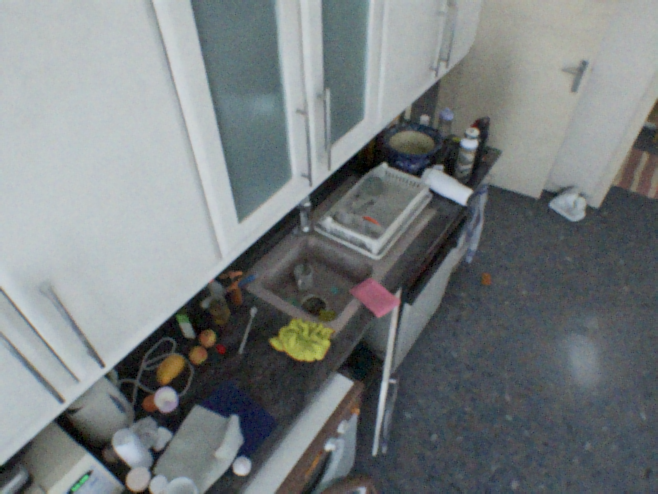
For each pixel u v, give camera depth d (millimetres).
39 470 1130
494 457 2281
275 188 1362
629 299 2930
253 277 1885
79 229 865
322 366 1629
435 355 2677
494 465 2255
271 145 1260
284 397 1552
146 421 1475
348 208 2172
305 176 1421
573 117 3235
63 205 819
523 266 3135
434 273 2192
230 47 997
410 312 2157
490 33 2998
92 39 741
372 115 1664
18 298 825
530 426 2384
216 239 1236
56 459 1147
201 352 1614
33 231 793
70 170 802
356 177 2368
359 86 1520
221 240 1242
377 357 2483
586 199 3534
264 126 1202
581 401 2472
